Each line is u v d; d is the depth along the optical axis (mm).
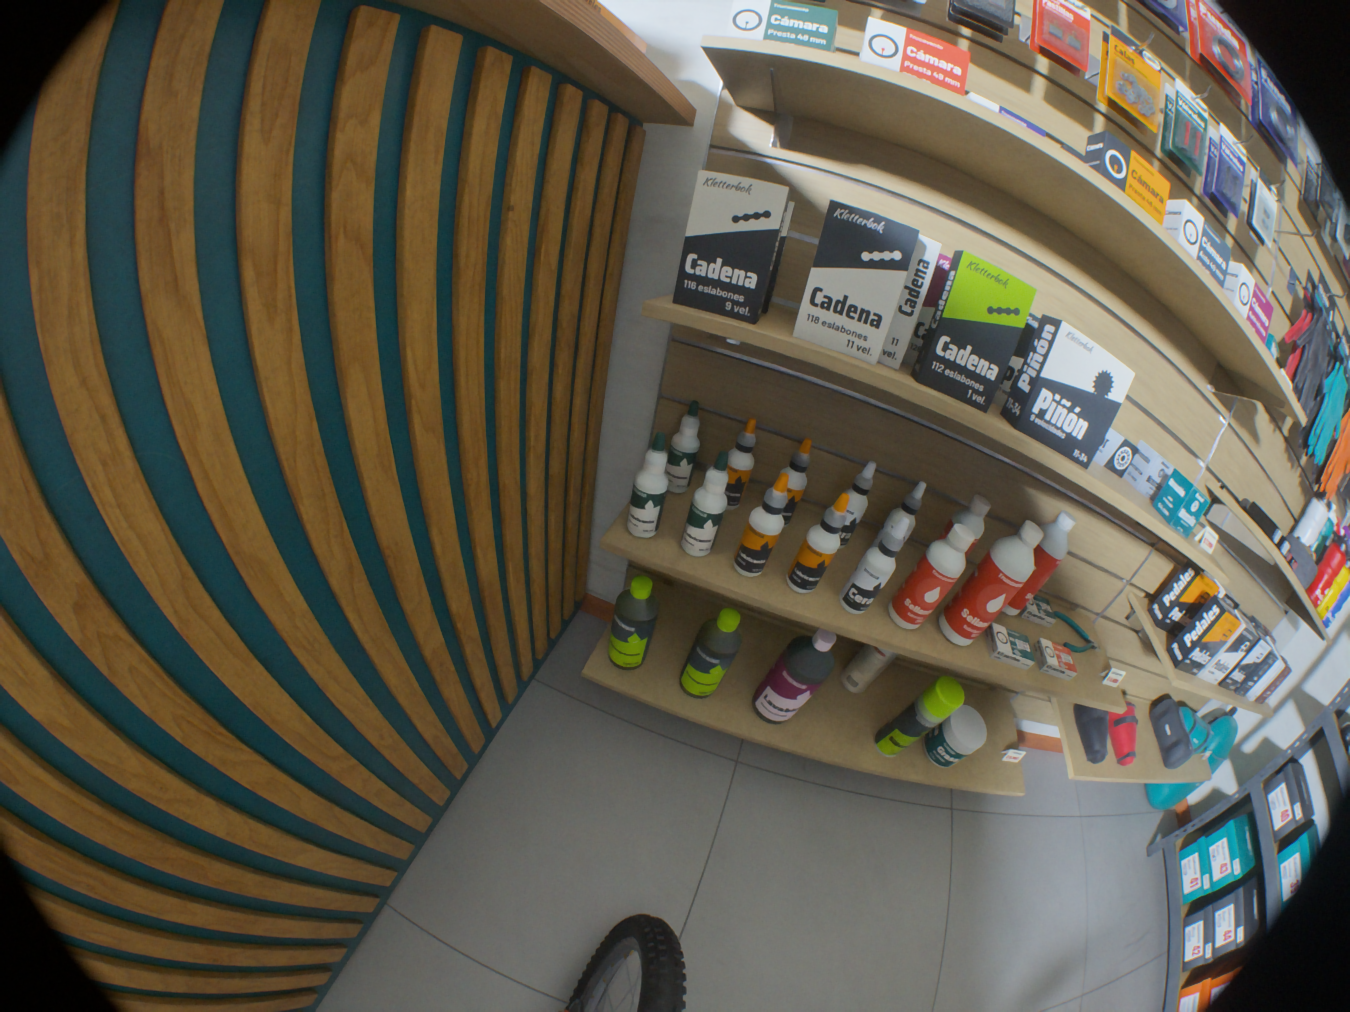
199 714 143
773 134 412
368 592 313
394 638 363
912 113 257
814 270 347
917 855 612
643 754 794
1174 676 314
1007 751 603
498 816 623
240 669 183
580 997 343
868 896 545
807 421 622
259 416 181
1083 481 310
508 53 206
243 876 144
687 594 893
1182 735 384
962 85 195
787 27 220
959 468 564
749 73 289
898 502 633
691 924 507
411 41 133
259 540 193
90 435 67
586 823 651
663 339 649
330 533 256
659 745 817
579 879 555
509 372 422
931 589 449
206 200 89
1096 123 197
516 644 705
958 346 331
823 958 439
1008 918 419
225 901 116
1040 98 225
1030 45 150
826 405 598
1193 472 347
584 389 619
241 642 184
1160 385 335
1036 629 525
